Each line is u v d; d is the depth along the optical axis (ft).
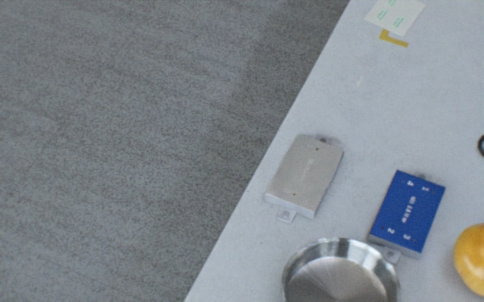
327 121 4.510
